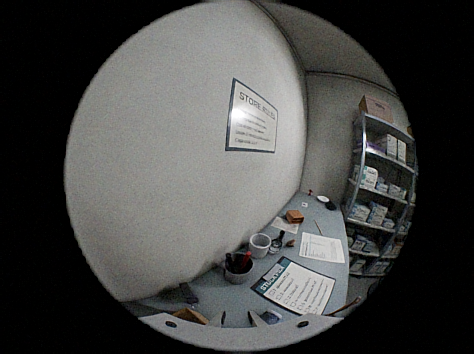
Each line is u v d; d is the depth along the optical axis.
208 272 0.307
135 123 0.105
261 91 0.324
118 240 0.089
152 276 0.138
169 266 0.186
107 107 0.050
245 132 0.309
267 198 0.549
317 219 0.692
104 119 0.054
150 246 0.150
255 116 0.327
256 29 0.180
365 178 0.555
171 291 0.172
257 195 0.455
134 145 0.114
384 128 0.325
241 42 0.180
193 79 0.152
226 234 0.352
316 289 0.185
